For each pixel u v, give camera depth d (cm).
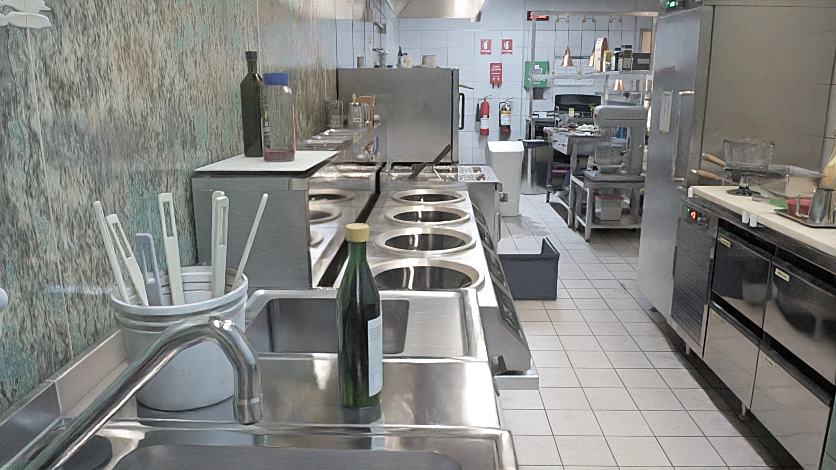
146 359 55.6
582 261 476.6
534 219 622.4
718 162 288.3
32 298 90.0
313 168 161.9
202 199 148.4
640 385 280.9
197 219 149.6
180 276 105.7
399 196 295.7
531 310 375.0
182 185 144.6
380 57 633.5
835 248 174.5
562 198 624.9
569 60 789.7
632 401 266.8
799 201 201.4
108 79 110.9
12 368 85.5
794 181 246.2
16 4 85.2
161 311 88.1
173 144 139.4
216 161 166.9
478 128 952.8
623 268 458.2
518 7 908.8
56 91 95.4
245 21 190.4
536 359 308.6
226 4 173.0
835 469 173.4
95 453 82.3
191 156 149.8
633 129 523.0
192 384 93.1
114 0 112.4
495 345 154.4
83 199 103.4
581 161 874.8
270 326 146.8
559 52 921.2
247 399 56.1
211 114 162.8
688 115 295.9
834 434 174.4
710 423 248.4
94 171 106.8
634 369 296.8
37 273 91.2
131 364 56.4
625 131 611.6
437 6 685.6
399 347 149.4
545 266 386.9
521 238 547.2
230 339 54.8
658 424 248.4
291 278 152.2
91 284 106.1
